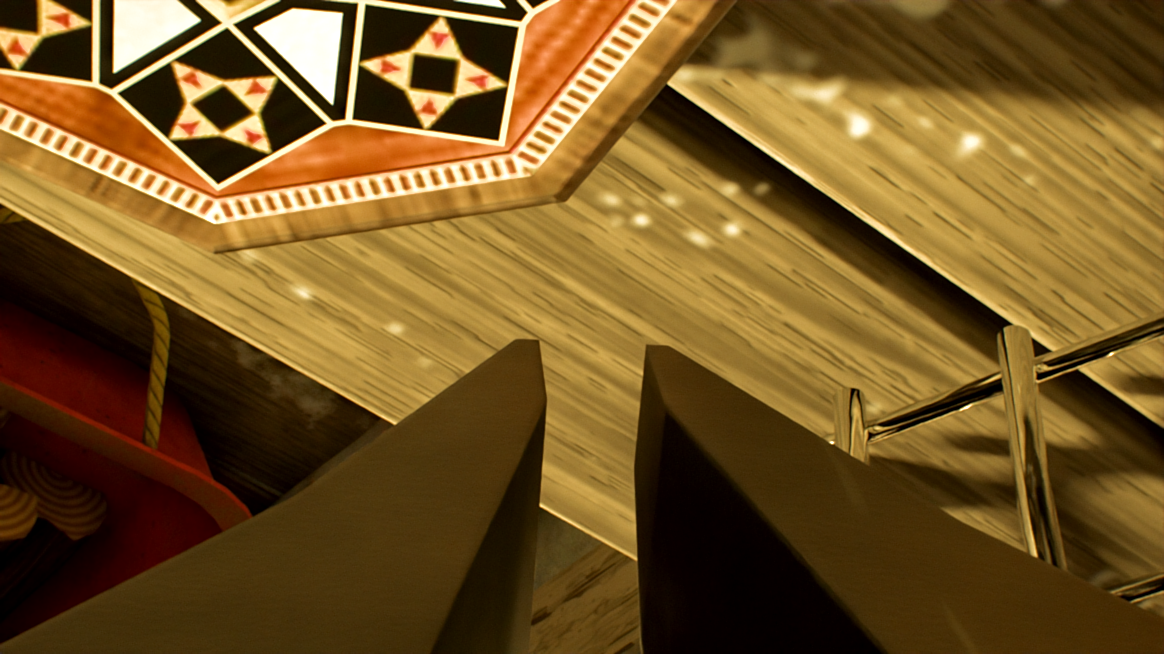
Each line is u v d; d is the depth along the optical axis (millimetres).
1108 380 399
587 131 294
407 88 289
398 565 103
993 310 401
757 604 116
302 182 302
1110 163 362
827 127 359
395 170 300
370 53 286
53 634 92
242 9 281
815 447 127
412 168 299
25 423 1603
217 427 1610
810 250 378
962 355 395
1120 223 372
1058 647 97
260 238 310
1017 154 362
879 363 398
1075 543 432
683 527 131
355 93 290
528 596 138
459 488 115
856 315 389
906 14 342
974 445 412
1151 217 370
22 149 299
